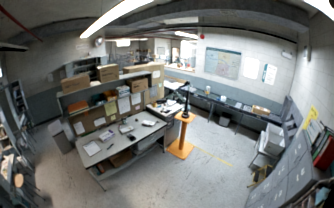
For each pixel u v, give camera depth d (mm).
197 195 1634
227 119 3298
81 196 1369
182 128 2414
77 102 1505
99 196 1486
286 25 1025
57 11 1508
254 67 2664
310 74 880
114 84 1948
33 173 1264
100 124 1949
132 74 2006
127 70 2120
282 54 1867
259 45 2343
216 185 1770
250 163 1971
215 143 2841
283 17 856
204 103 4281
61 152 2182
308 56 859
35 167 1441
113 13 1590
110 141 1754
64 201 1119
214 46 3357
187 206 1453
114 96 1856
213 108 4062
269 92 2501
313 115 681
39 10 985
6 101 982
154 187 1820
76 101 1530
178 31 4515
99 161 1372
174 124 2680
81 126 1680
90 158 1387
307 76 1006
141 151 2335
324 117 389
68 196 1256
